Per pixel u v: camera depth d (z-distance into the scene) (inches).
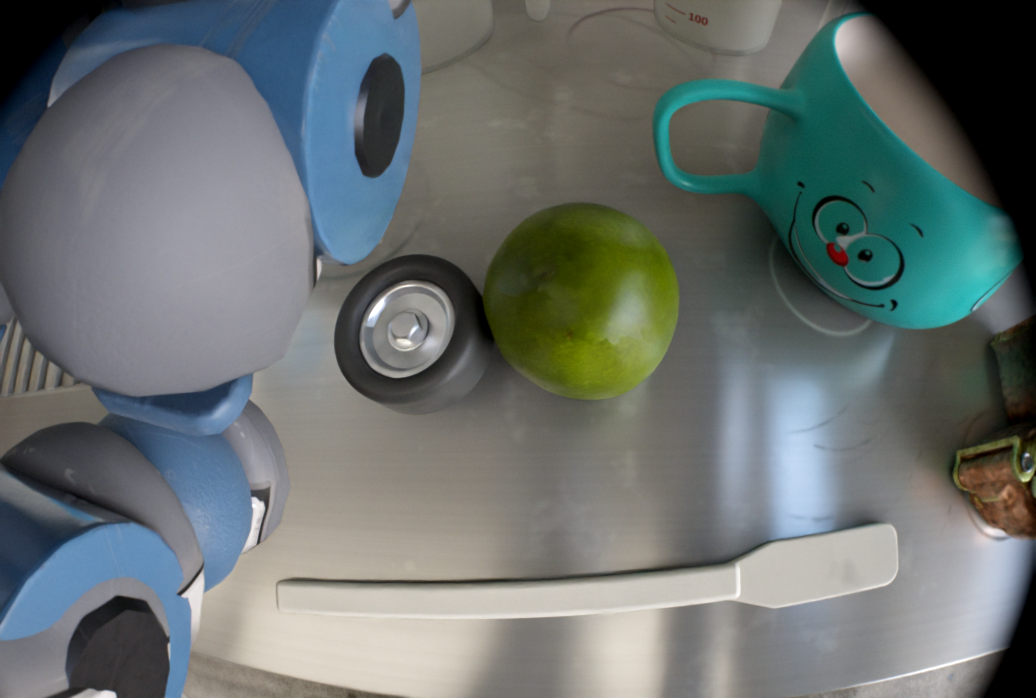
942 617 6.08
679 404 7.95
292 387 9.46
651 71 9.37
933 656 5.97
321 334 9.55
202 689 46.03
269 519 2.48
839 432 7.24
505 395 8.57
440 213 9.56
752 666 6.85
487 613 7.65
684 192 8.63
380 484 8.72
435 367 6.96
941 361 6.92
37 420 11.36
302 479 9.04
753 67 8.90
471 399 8.68
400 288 7.59
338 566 8.59
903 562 6.52
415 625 8.12
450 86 10.32
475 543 8.20
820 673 6.52
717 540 7.41
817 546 6.79
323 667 8.28
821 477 7.19
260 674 45.06
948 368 6.86
